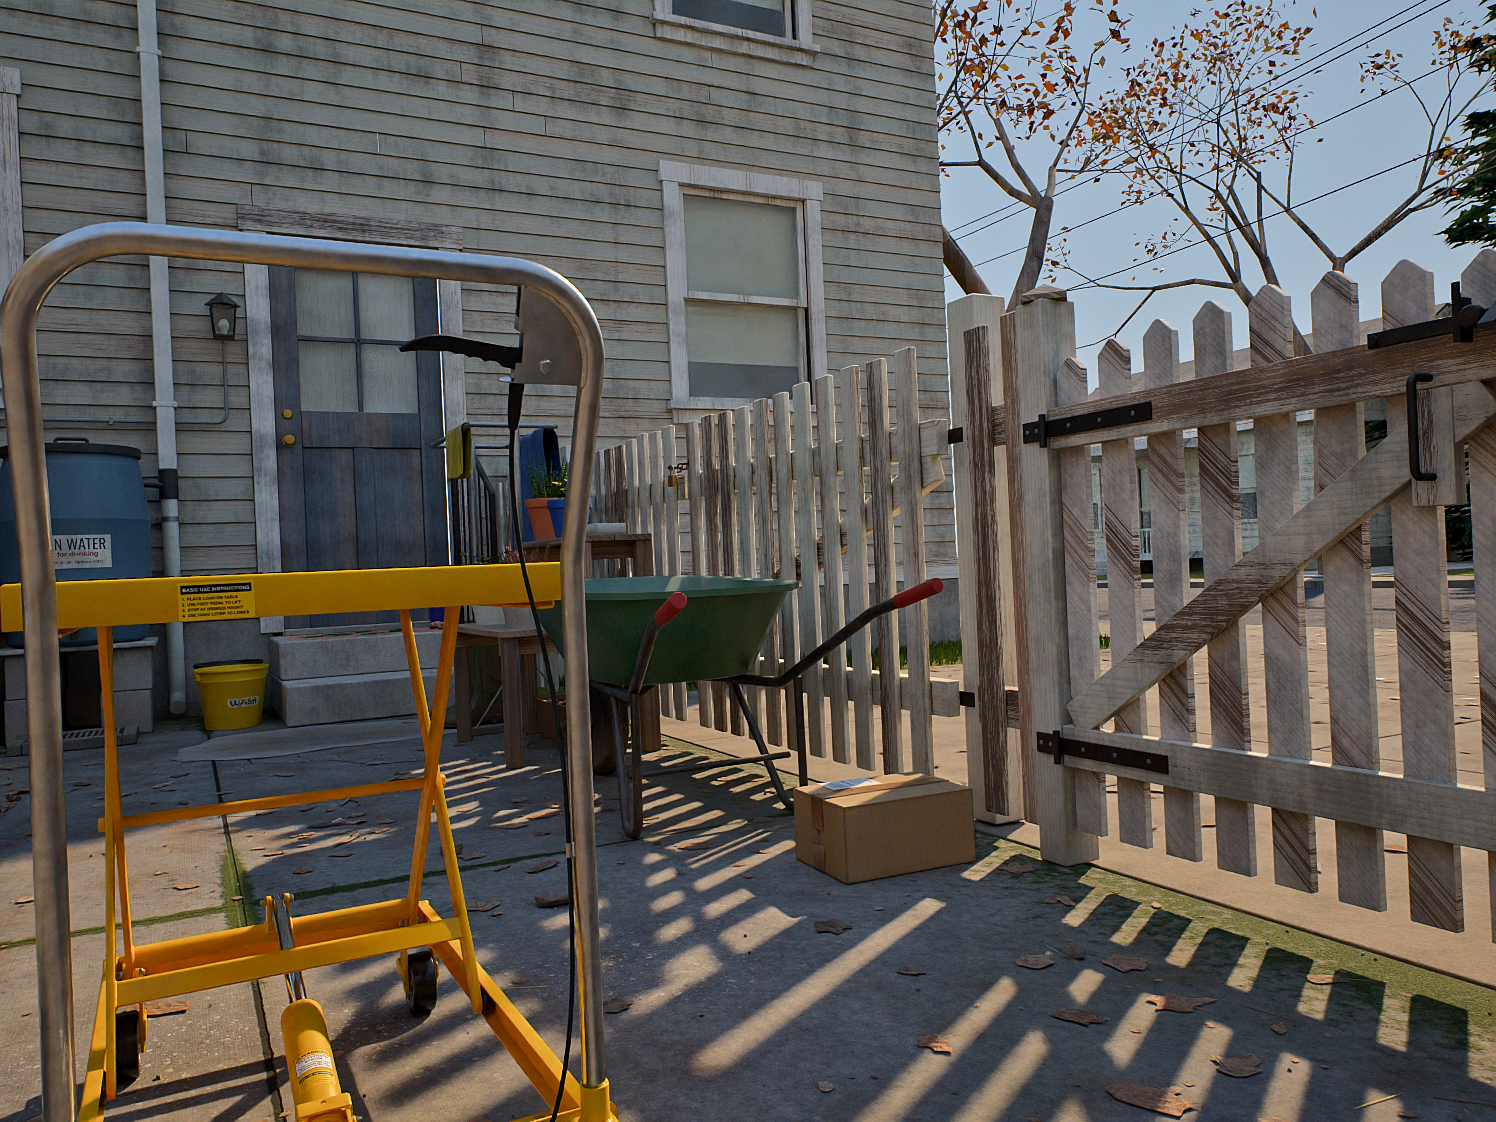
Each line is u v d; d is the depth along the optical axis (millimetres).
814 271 7089
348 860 2465
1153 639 1943
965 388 2546
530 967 1745
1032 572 2211
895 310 7411
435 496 6013
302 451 5711
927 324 7534
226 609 907
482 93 6156
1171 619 1906
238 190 5573
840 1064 1363
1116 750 2023
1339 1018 1433
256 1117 1297
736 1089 1310
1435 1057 1316
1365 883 1636
